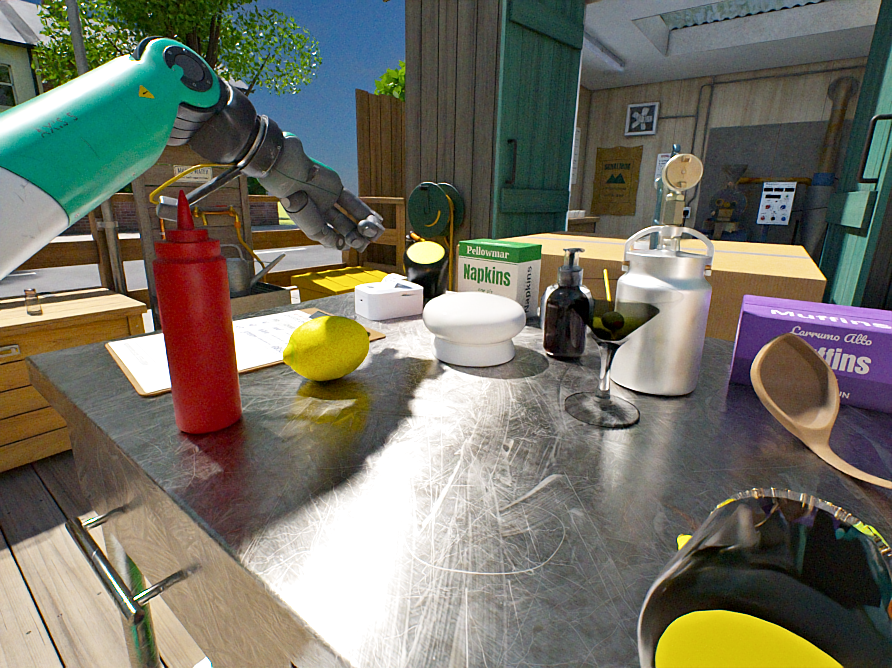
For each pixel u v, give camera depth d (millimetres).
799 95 4105
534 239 1668
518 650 213
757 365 417
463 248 811
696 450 386
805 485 341
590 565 263
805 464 369
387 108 3707
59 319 1678
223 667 347
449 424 422
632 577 255
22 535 1414
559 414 446
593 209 5430
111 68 347
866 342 459
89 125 312
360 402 463
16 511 1519
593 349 641
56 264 2147
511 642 216
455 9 2666
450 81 2780
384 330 711
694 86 4580
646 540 283
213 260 373
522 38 1978
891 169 1279
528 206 2209
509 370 557
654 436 408
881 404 462
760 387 410
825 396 415
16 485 1651
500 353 572
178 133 413
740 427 427
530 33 2004
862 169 1347
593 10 2998
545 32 2040
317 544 274
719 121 4509
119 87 338
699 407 467
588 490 330
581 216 4215
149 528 401
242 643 311
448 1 2684
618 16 3087
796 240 4314
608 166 5232
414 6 2836
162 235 2391
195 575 346
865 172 1464
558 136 2290
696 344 477
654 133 4819
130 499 422
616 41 3576
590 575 256
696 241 1726
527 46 2008
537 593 243
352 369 508
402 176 3980
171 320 368
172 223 2439
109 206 2195
